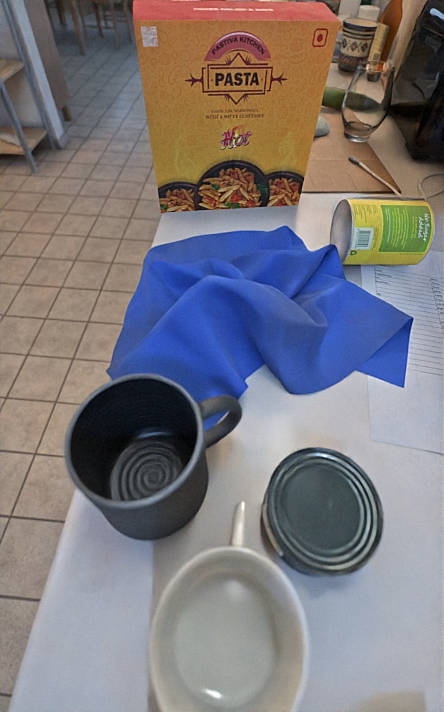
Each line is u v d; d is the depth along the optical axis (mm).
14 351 1453
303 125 427
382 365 353
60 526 1070
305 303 358
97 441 247
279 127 425
